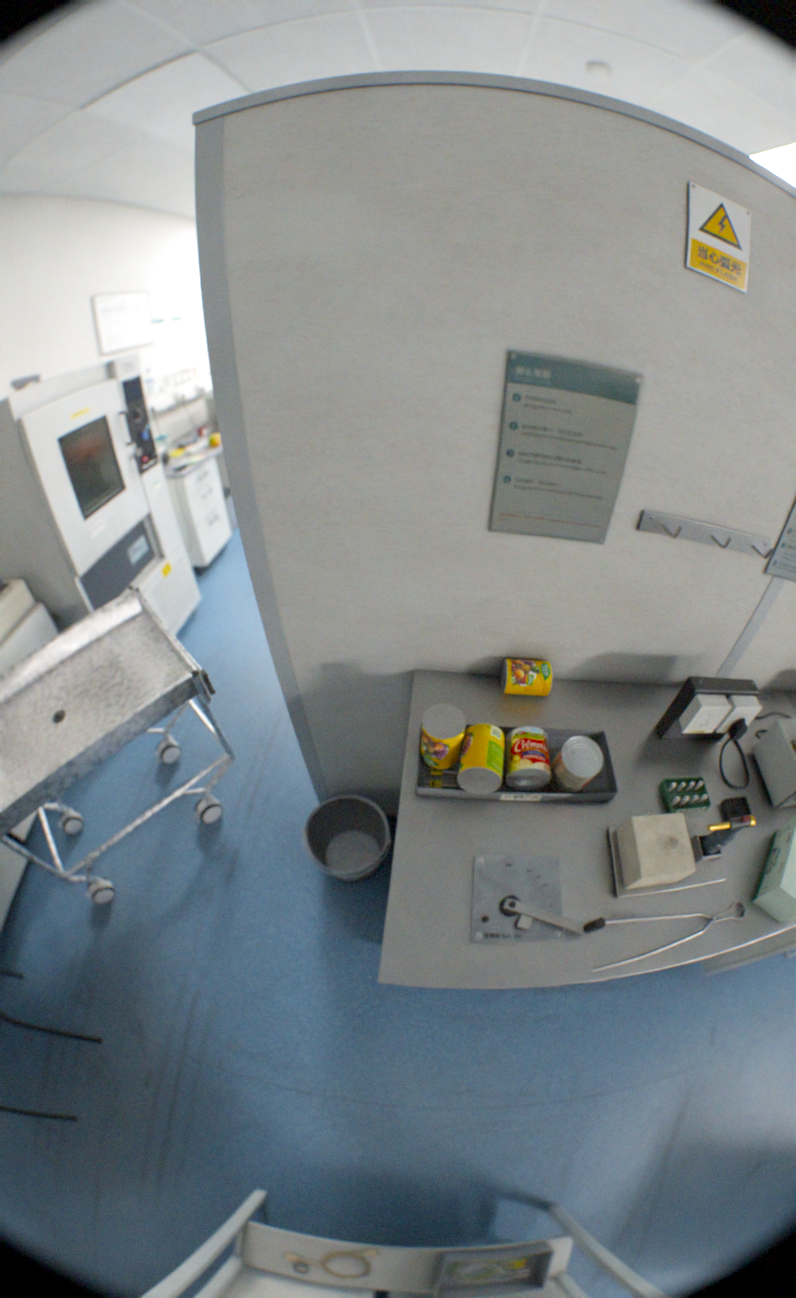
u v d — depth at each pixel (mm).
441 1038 896
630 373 466
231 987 997
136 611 1357
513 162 274
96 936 1034
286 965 1081
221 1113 627
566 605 776
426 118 234
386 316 468
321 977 1057
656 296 371
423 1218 345
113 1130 442
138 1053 731
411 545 730
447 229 366
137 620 1332
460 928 532
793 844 462
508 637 850
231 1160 483
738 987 802
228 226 363
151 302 2154
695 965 933
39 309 1228
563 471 593
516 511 655
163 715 1002
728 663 813
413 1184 467
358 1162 538
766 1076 442
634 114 152
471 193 321
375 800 1447
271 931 1169
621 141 201
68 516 1273
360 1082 778
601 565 703
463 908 556
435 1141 603
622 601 749
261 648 2229
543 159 260
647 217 285
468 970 480
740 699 644
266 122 233
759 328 341
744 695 651
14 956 848
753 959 656
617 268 359
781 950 565
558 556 705
